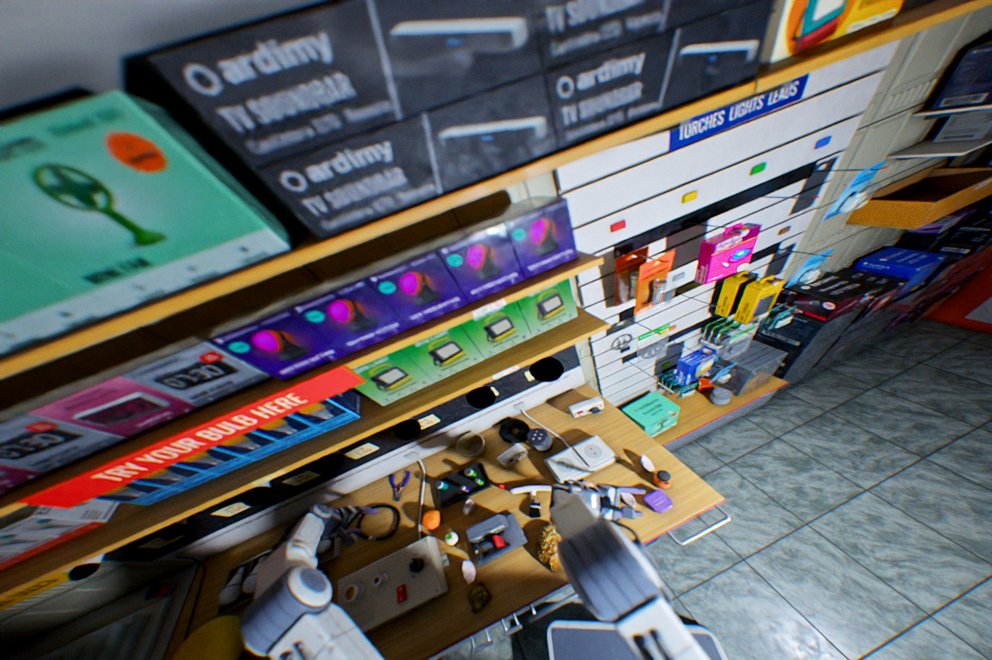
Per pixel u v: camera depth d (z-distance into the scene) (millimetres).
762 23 363
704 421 1396
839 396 1573
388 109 285
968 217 1243
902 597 1002
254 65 238
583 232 664
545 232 470
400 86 278
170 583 988
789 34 403
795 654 971
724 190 733
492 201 561
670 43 340
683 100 389
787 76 396
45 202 250
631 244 737
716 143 635
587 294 805
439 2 253
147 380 412
